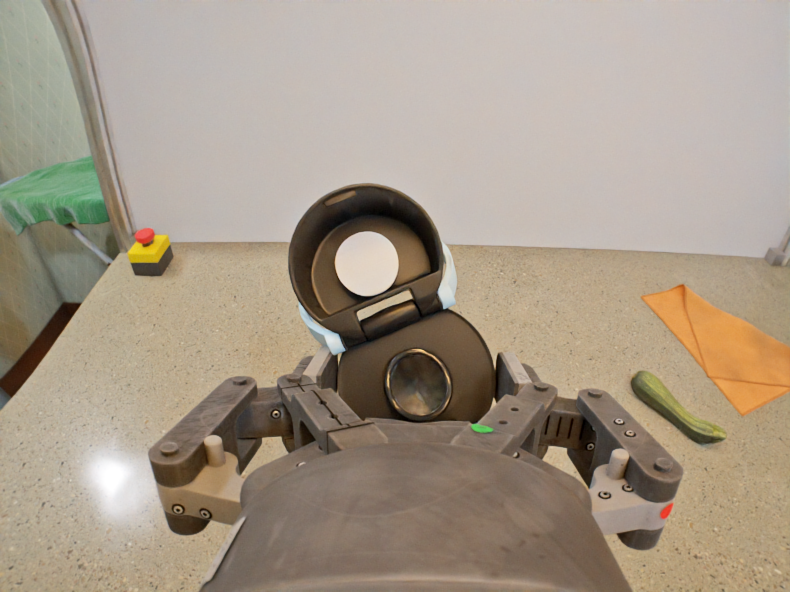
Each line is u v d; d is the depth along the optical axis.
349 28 0.641
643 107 0.722
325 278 0.197
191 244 0.865
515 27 0.644
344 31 0.644
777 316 0.743
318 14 0.623
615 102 0.719
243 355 0.629
